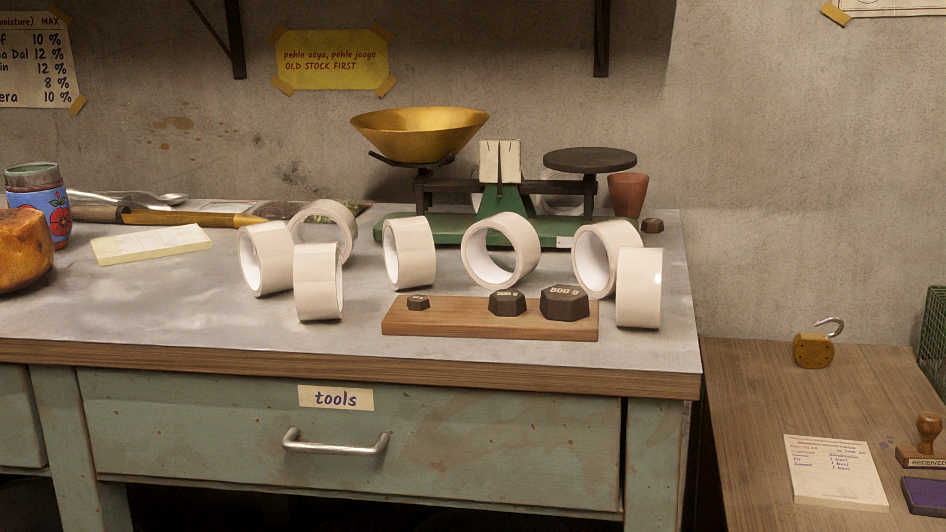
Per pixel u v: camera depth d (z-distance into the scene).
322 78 1.532
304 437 1.040
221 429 1.057
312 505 1.848
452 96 1.506
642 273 0.972
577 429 0.973
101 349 1.035
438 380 0.971
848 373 1.406
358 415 1.017
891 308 1.497
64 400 1.088
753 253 1.506
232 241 1.385
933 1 1.330
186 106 1.597
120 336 1.042
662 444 0.966
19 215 1.179
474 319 1.015
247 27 1.529
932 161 1.407
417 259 1.116
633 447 0.973
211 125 1.601
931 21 1.342
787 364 1.441
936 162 1.407
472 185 1.300
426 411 0.999
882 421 1.263
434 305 1.059
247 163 1.614
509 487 1.014
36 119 1.659
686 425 1.637
